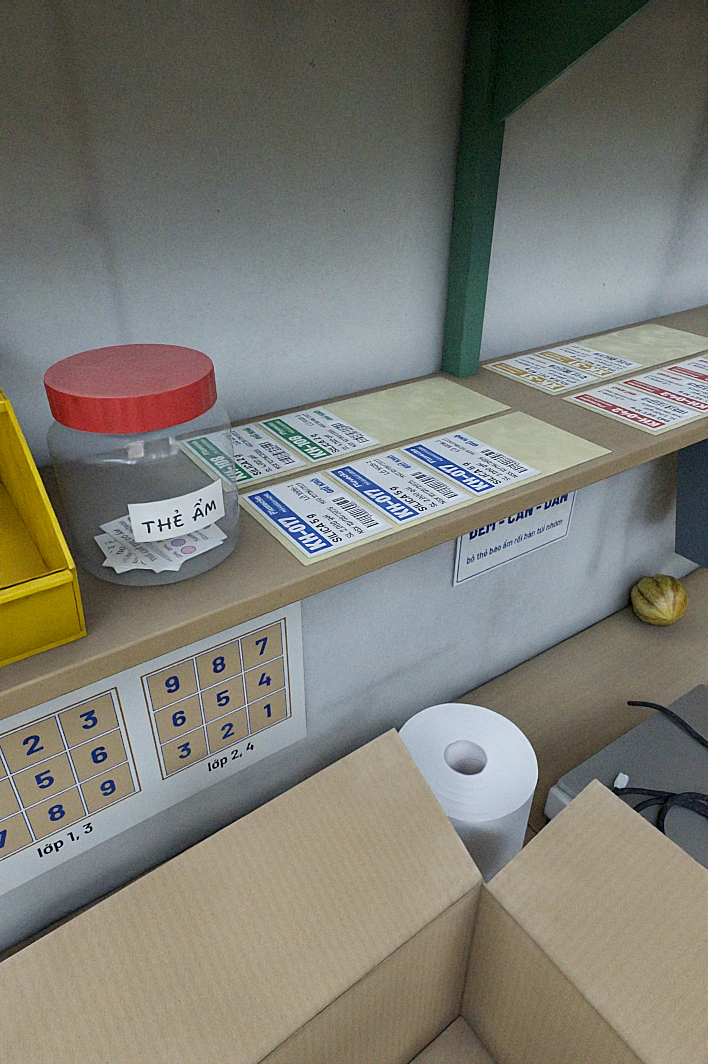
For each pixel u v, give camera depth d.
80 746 0.729
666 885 0.581
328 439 0.616
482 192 0.665
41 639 0.375
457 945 0.641
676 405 0.684
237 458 0.583
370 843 0.595
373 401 0.697
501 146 0.654
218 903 0.539
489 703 1.116
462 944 0.648
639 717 1.093
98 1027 0.480
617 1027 0.519
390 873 0.587
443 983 0.663
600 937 0.563
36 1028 0.471
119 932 0.511
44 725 0.692
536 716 1.093
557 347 0.842
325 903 0.561
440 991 0.668
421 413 0.670
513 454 0.594
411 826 0.613
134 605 0.418
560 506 1.044
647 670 1.182
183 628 0.405
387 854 0.595
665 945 0.550
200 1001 0.504
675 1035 0.510
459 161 0.666
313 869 0.571
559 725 1.078
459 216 0.687
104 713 0.727
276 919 0.545
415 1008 0.646
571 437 0.623
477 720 0.820
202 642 0.760
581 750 1.037
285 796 0.595
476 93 0.626
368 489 0.537
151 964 0.507
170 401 0.382
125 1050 0.478
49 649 0.384
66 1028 0.475
